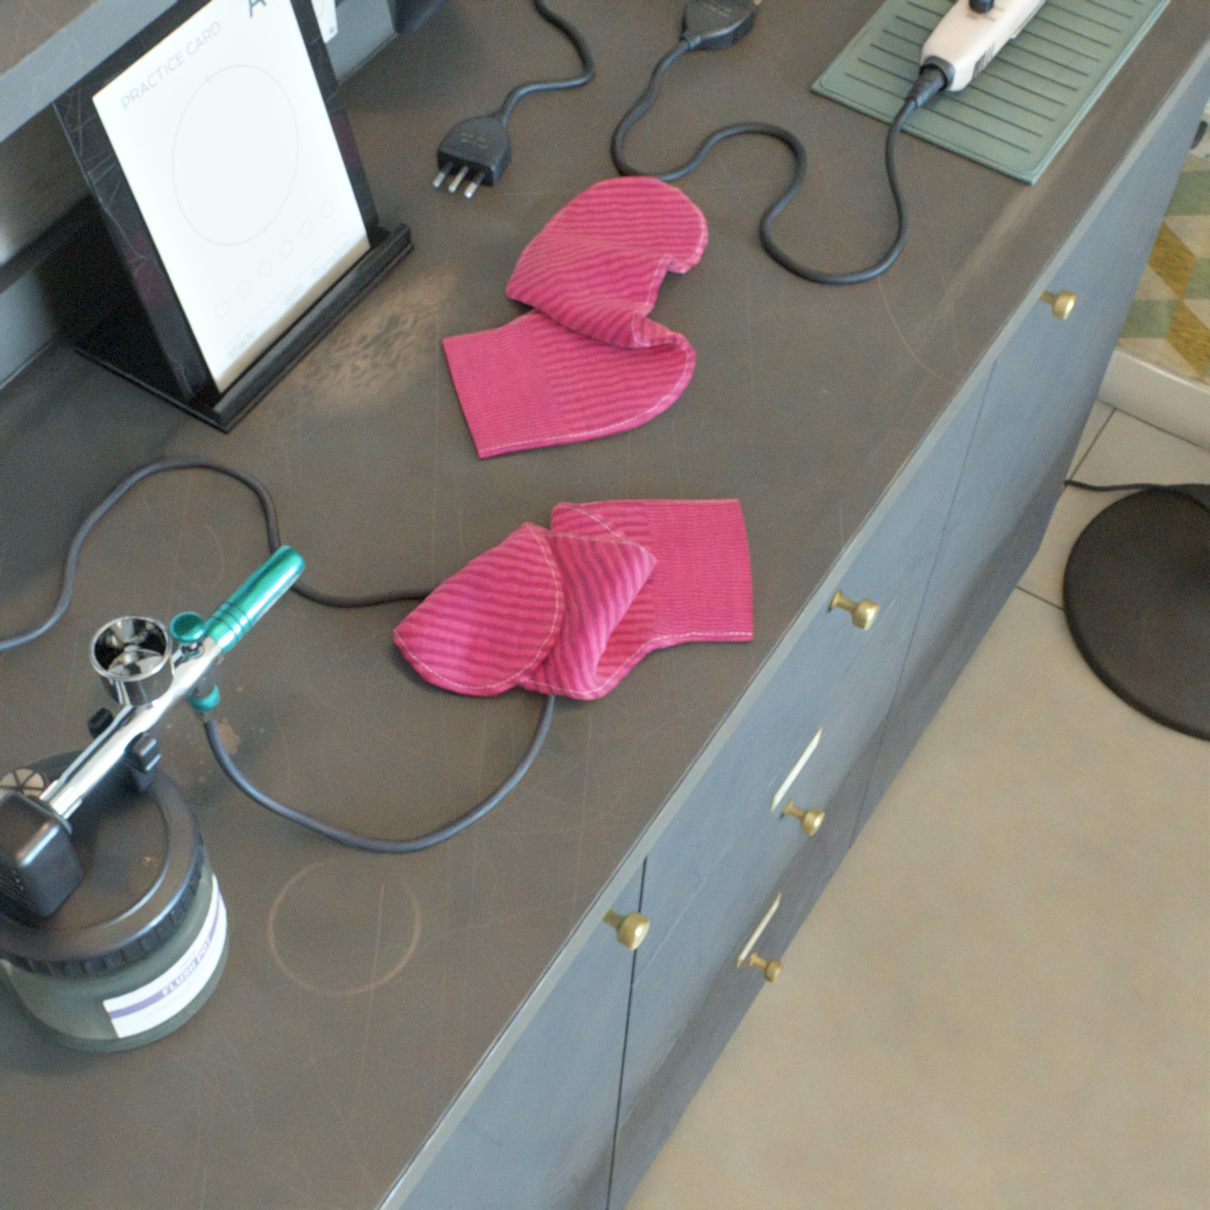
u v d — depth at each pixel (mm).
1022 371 1226
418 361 962
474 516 906
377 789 817
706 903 1132
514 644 846
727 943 1280
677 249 1007
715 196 1040
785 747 1117
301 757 825
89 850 694
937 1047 1625
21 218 920
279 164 921
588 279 970
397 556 890
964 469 1209
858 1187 1553
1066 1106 1599
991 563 1561
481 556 866
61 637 857
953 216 1037
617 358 960
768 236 1015
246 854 797
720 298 995
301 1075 743
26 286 923
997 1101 1600
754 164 1056
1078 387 1513
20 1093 735
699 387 958
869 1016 1639
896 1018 1639
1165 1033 1640
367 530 898
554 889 793
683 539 895
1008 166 1055
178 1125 729
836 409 953
